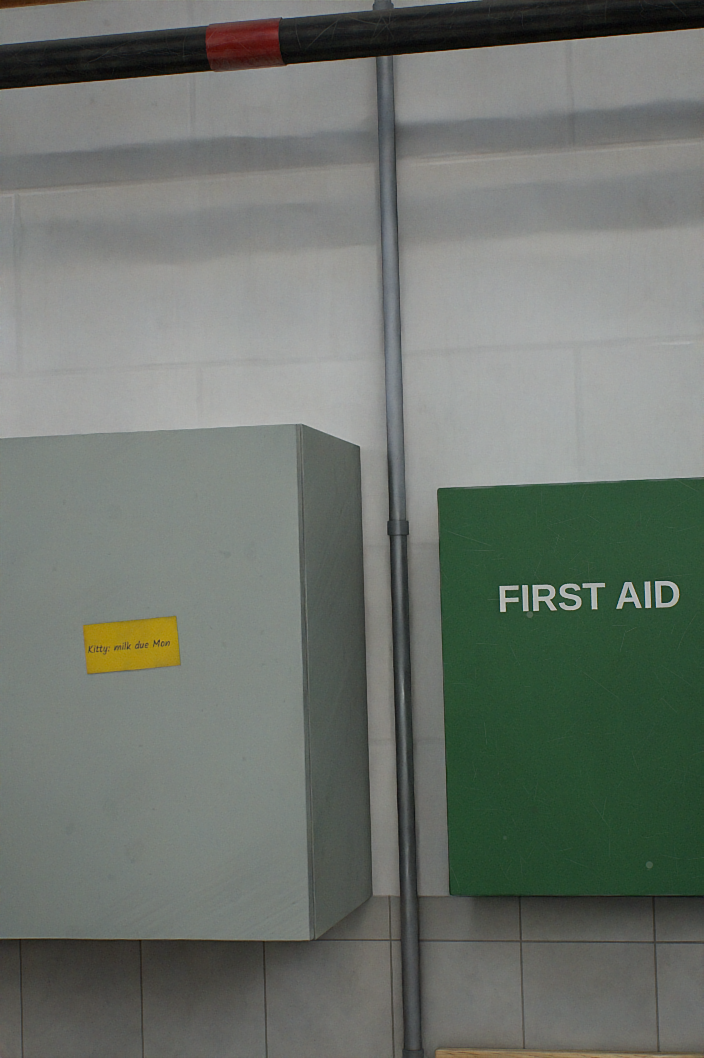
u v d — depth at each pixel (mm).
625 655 2027
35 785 1970
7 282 2338
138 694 1951
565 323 2197
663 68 2184
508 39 2000
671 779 2012
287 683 1920
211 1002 2242
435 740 2210
